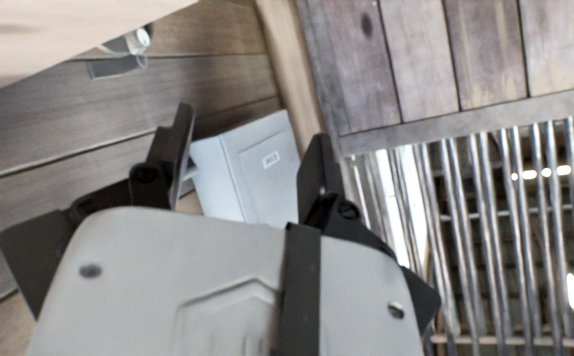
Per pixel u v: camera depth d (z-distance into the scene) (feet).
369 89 4.047
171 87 2.617
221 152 2.516
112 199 0.433
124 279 0.308
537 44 3.382
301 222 0.565
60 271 0.308
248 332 0.306
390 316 0.353
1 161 1.567
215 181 2.605
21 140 1.653
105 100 2.095
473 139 3.844
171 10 1.114
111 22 1.068
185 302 0.309
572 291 12.090
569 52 3.317
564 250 4.031
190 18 2.931
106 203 0.427
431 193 4.360
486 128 3.733
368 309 0.350
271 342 0.302
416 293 0.466
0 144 1.573
